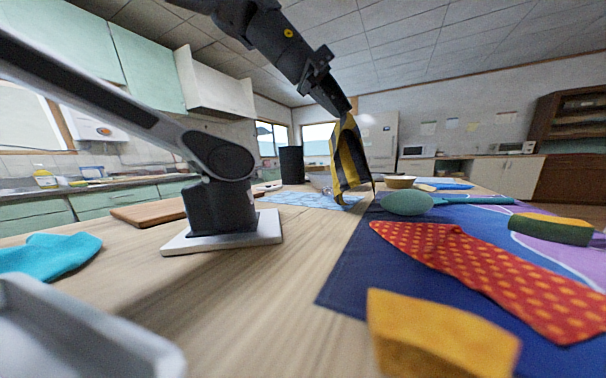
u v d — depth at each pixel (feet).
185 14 4.733
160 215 1.059
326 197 1.559
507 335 0.245
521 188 8.125
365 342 0.340
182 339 0.360
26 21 3.389
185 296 0.476
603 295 0.405
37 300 0.369
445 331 0.255
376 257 0.615
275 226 0.852
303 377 0.289
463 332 0.252
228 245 0.714
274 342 0.347
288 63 0.807
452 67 8.299
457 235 0.743
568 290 0.428
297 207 1.297
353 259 0.609
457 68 8.419
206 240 0.730
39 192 3.253
